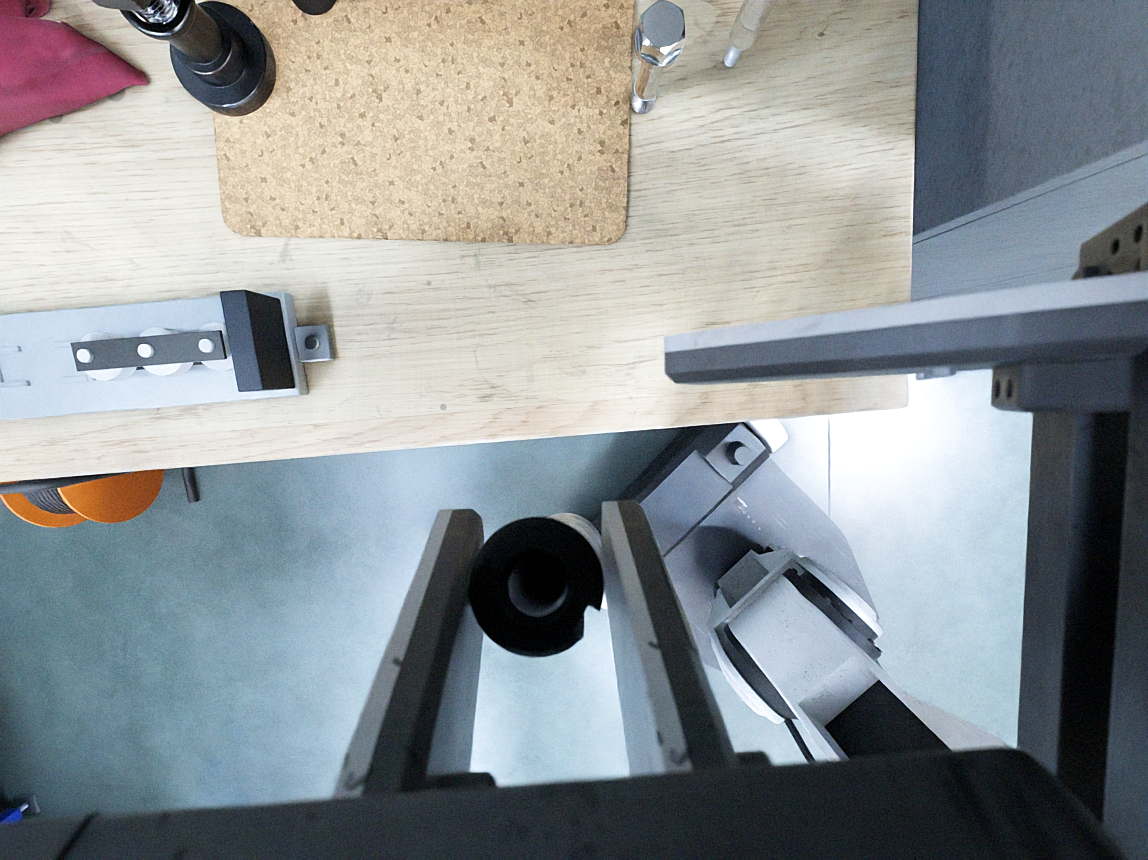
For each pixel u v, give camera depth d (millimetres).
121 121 300
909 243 315
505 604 80
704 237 313
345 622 1264
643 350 324
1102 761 75
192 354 286
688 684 59
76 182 306
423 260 314
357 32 291
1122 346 54
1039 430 86
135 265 314
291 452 334
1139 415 57
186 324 308
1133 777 57
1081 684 75
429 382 327
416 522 1222
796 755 1334
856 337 68
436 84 295
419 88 296
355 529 1224
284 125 299
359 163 302
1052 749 79
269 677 1287
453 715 66
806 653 541
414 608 72
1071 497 73
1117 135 278
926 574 1253
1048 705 81
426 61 293
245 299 273
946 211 405
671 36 234
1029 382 63
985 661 1293
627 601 72
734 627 625
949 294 974
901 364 66
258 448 333
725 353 80
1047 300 56
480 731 1316
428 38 292
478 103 297
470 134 300
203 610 1256
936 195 414
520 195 306
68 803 1344
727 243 314
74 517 1050
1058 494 78
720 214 311
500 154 302
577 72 295
